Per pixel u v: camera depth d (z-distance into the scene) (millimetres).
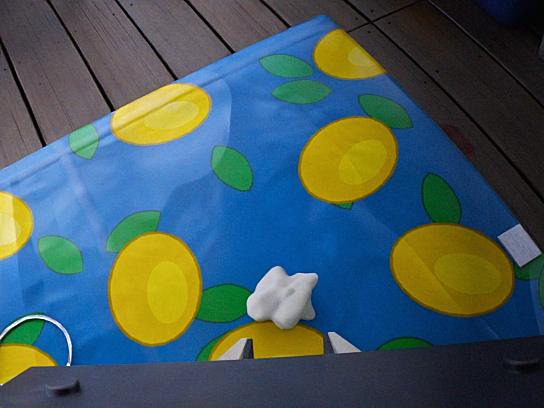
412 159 311
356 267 299
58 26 1665
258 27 1369
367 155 325
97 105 1447
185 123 389
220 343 311
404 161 313
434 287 275
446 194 293
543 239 870
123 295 348
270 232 329
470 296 264
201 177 364
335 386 74
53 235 388
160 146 388
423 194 300
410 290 280
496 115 1011
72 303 359
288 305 282
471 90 1059
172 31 1475
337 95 352
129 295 346
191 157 374
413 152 313
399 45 1184
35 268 381
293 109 360
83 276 365
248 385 82
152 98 410
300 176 337
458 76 1086
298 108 359
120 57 1498
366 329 282
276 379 82
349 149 332
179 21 1484
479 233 276
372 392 69
